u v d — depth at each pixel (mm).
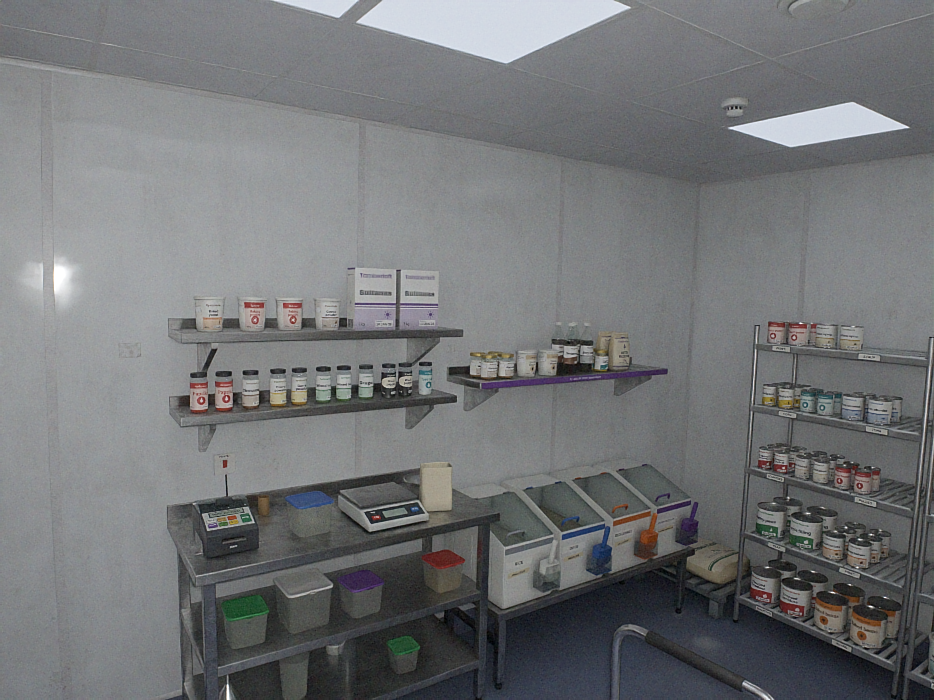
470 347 3267
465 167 3157
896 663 2823
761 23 1709
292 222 2692
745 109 2512
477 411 3327
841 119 2596
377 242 2923
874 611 3034
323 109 2695
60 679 2328
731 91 2298
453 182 3125
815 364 3602
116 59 2109
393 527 2496
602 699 2833
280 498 2732
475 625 2767
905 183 3179
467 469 3322
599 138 3078
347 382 2678
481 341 3303
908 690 2792
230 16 1761
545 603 2963
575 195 3586
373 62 2116
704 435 4239
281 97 2531
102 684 2413
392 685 2555
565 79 2236
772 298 3812
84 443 2318
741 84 2216
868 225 3339
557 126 2881
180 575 2473
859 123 2641
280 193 2652
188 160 2439
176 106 2396
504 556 2826
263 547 2262
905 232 3188
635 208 3872
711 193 4145
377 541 2383
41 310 2206
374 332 2624
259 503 2581
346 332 2554
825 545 3129
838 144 3005
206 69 2207
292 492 2760
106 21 1795
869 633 2961
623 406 3961
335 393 2848
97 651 2395
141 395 2416
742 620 3560
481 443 3360
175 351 2473
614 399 3909
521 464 3529
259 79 2310
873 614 3004
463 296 3216
